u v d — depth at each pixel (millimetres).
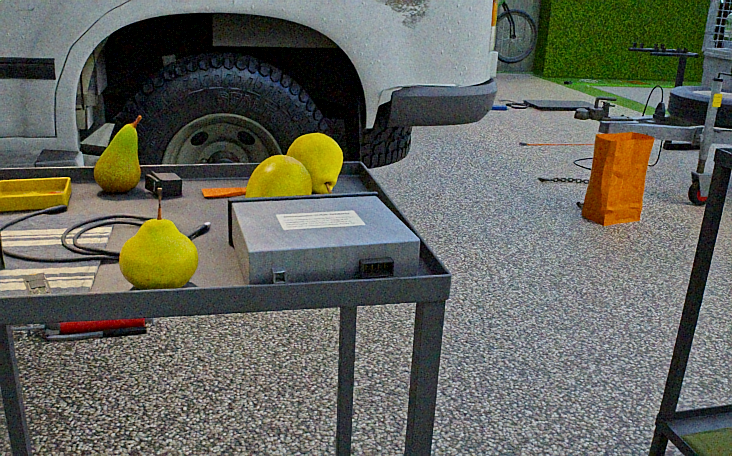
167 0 2183
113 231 840
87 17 2147
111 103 2672
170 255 655
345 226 738
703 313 2499
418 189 3819
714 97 3559
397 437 1751
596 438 1775
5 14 2118
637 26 8774
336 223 745
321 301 681
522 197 3768
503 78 8415
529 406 1903
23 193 941
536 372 2074
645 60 8956
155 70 2633
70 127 2291
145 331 2177
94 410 1788
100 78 2452
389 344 2199
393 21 2400
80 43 2166
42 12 2137
